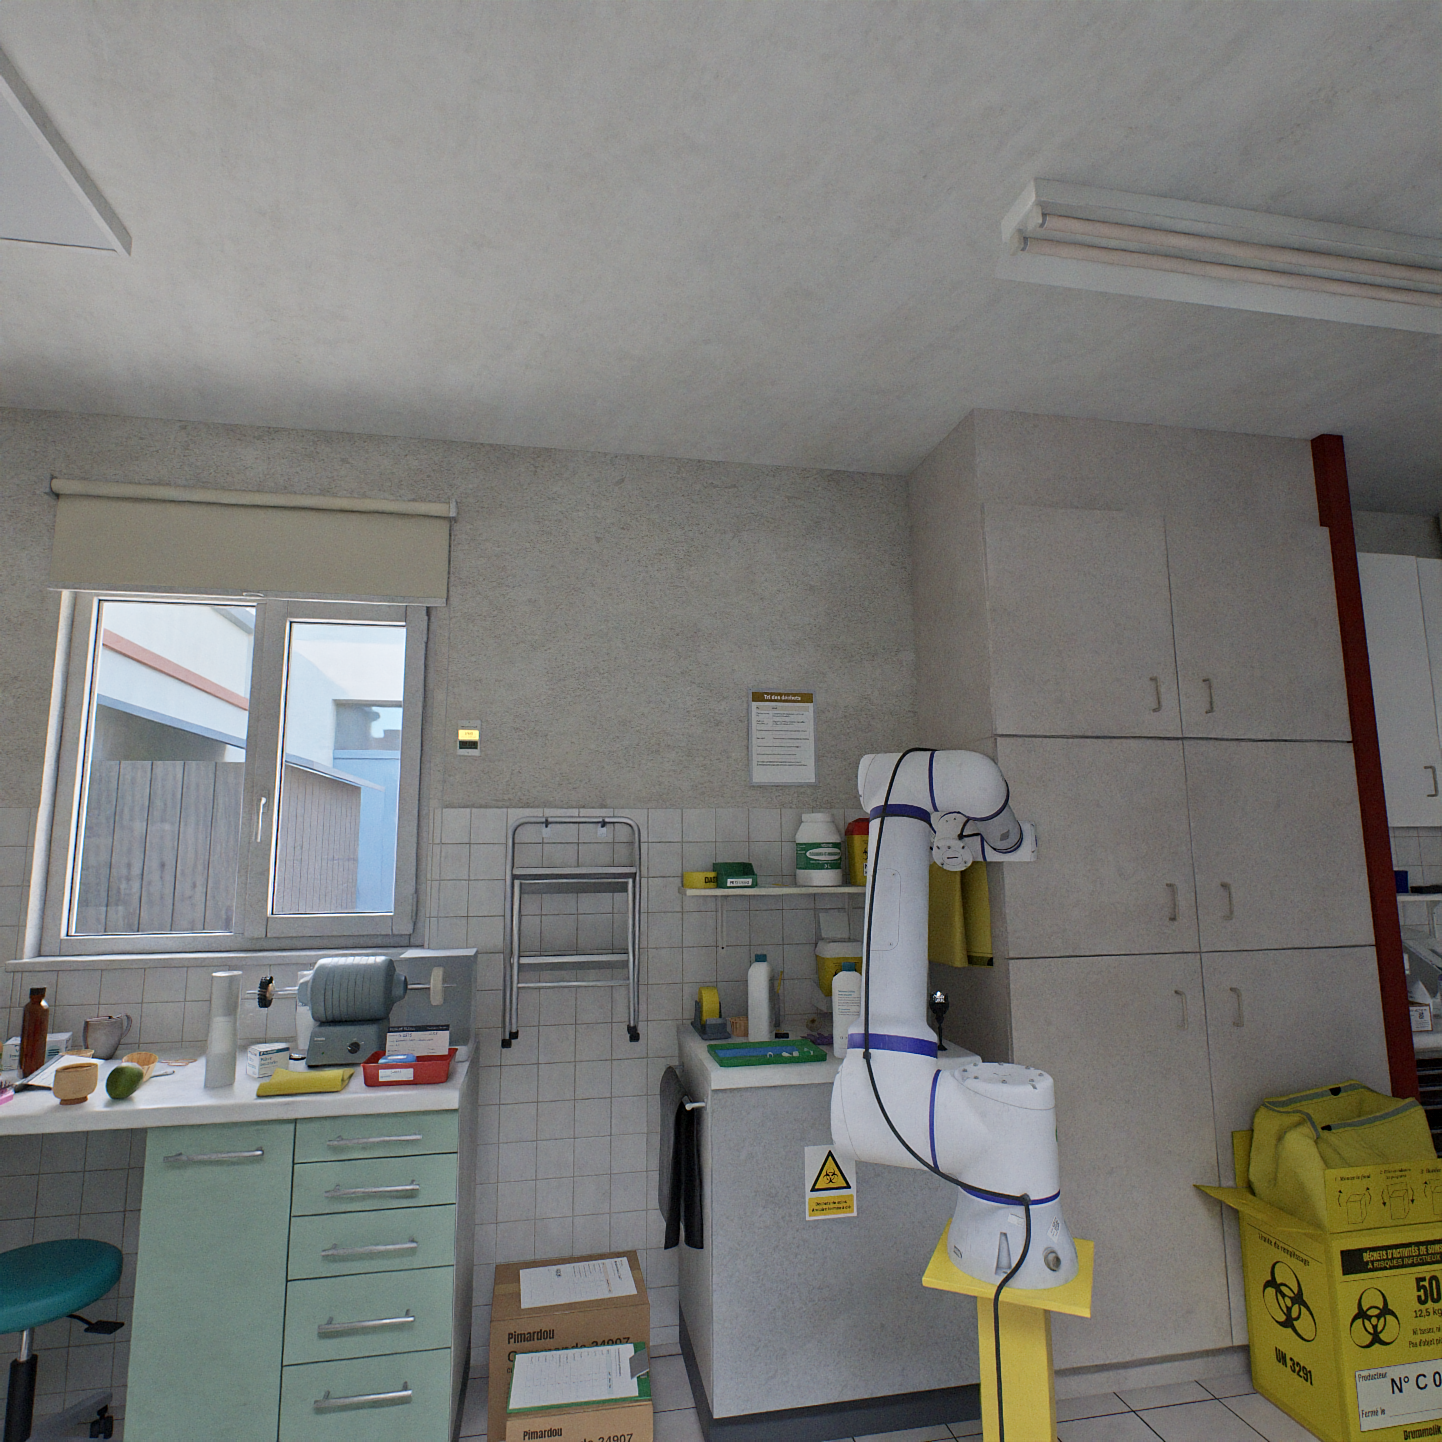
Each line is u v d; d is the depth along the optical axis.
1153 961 2.455
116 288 2.046
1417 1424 2.074
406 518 2.748
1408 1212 2.149
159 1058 2.301
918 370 2.431
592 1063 2.626
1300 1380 2.171
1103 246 1.860
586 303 2.120
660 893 2.737
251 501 2.632
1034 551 2.570
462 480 2.812
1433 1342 2.113
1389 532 3.493
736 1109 2.143
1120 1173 2.348
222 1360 1.841
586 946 2.671
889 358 2.370
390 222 1.839
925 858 1.654
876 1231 2.165
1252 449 2.810
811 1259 2.126
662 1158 2.422
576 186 1.744
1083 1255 1.408
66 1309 1.908
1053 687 2.518
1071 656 2.544
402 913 2.634
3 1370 2.245
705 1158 2.191
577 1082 2.610
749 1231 2.108
